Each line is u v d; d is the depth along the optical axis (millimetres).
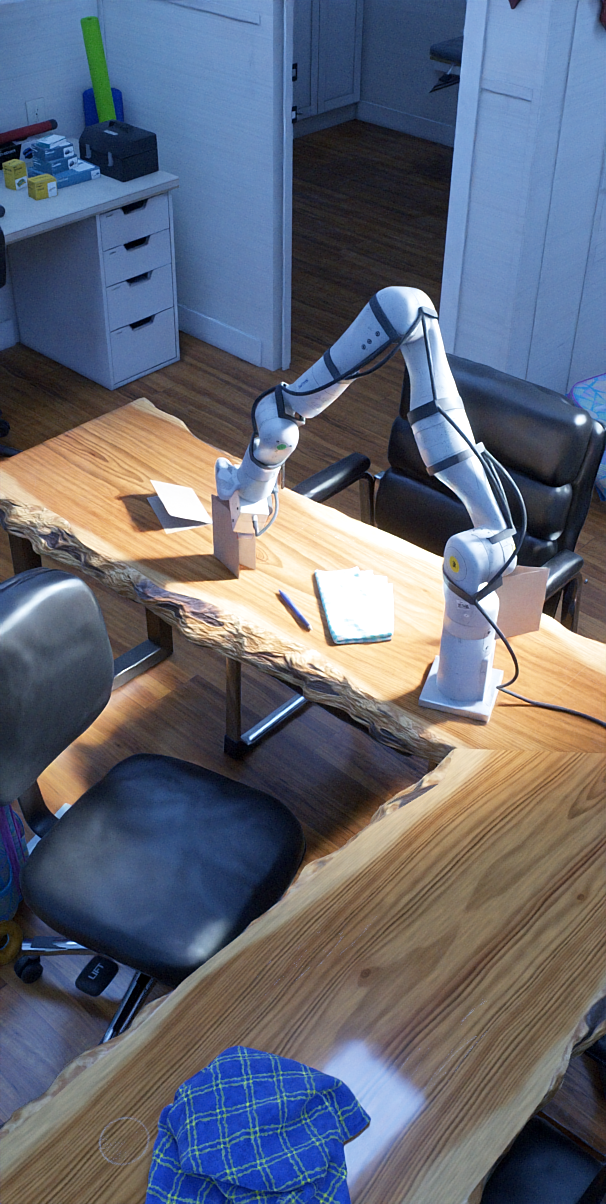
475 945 1818
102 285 4441
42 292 4723
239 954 1798
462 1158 1563
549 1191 1792
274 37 4111
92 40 4384
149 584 2494
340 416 4581
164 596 2468
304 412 2174
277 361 4847
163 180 4411
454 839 1977
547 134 3631
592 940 1828
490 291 3953
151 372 4814
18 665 2200
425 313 2024
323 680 2293
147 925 2211
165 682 3404
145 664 3421
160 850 2351
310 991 1751
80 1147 1565
